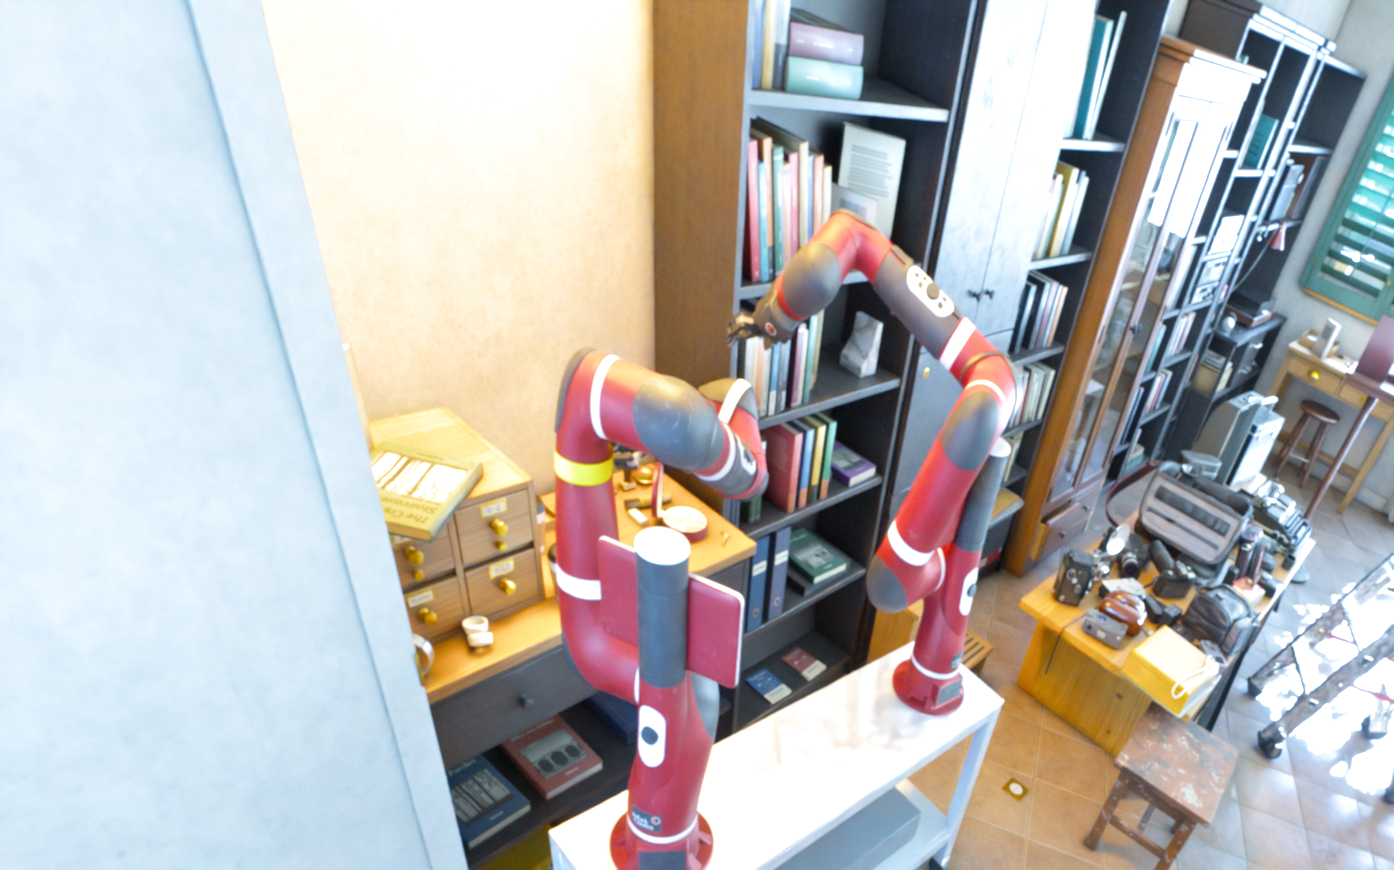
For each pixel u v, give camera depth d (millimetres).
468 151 1469
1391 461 5863
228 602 971
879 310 2423
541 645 1615
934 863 2600
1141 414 4700
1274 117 4223
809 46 1636
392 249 1448
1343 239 5477
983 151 2207
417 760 1305
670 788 1417
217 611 966
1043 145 2434
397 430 1518
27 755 883
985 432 1488
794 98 1651
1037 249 2807
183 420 850
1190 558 3370
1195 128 3105
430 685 1461
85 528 828
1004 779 3023
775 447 2284
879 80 2096
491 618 1604
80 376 770
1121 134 2909
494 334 1673
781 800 1740
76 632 865
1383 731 3816
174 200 763
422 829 1386
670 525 1959
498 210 1561
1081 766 3187
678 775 1411
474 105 1441
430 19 1330
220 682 1008
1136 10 2730
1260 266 5829
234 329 848
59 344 748
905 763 1913
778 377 2036
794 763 1822
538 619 1648
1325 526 5560
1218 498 3452
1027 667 3358
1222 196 4016
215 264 810
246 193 797
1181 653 2766
